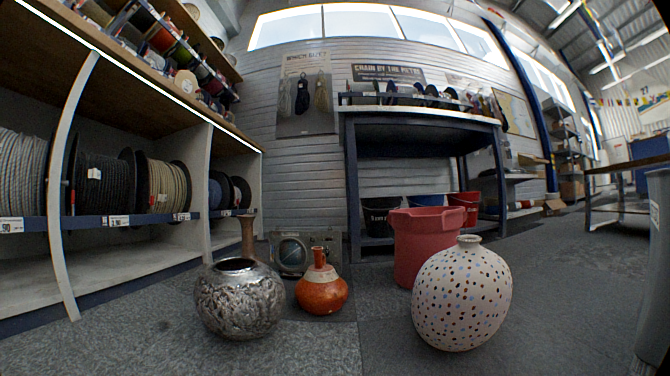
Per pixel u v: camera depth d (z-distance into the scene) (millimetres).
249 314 271
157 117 639
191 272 651
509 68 1493
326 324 398
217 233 1362
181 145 861
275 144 1663
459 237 300
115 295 230
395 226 620
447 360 188
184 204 792
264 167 1656
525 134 1425
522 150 1428
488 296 176
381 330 349
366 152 1497
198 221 814
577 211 623
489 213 1142
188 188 803
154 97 479
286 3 1861
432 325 227
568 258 234
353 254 915
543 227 705
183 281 540
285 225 1604
